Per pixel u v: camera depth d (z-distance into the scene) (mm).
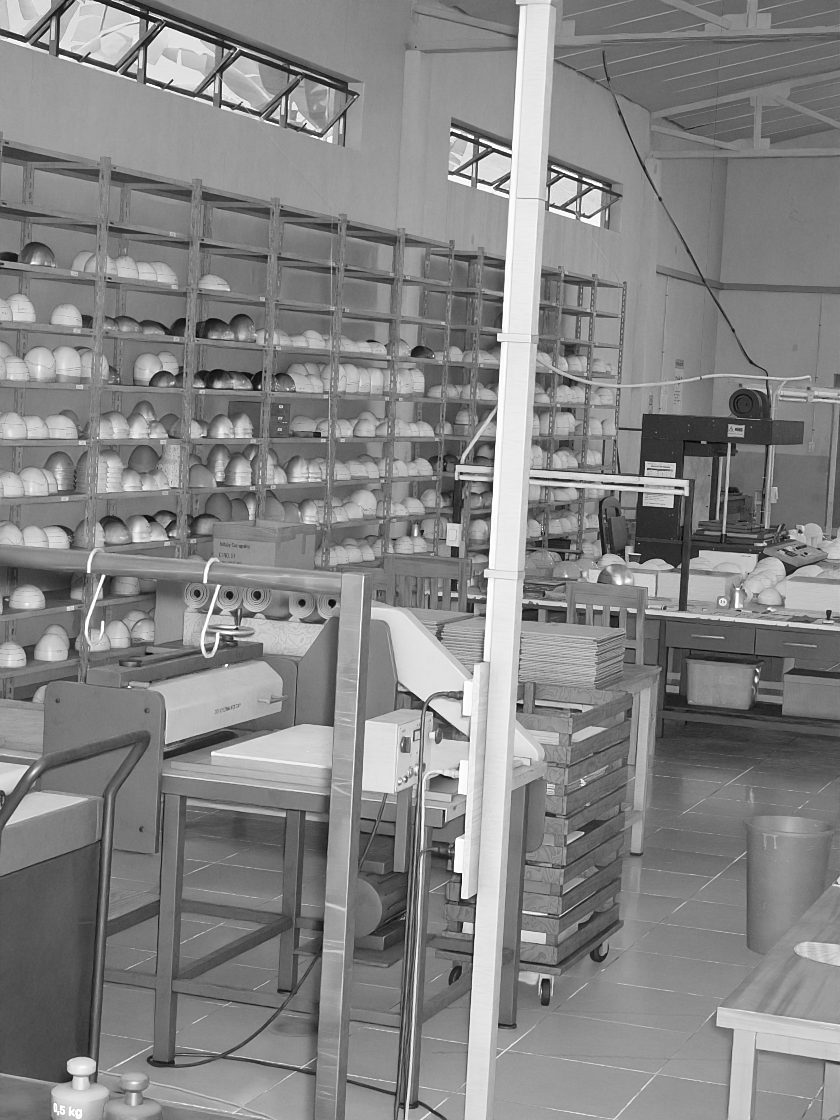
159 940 5826
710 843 9192
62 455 11489
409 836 5557
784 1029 3906
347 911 2700
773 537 15297
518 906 6328
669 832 9380
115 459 11484
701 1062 6136
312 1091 5704
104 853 4528
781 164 25807
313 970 6877
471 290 16530
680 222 24166
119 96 12297
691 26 19086
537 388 18796
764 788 10583
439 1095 5728
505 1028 6353
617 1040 6303
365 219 15768
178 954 5848
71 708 5851
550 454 18456
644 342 22729
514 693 4794
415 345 16551
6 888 4240
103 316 11172
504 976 6352
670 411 24392
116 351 12265
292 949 6577
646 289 22692
